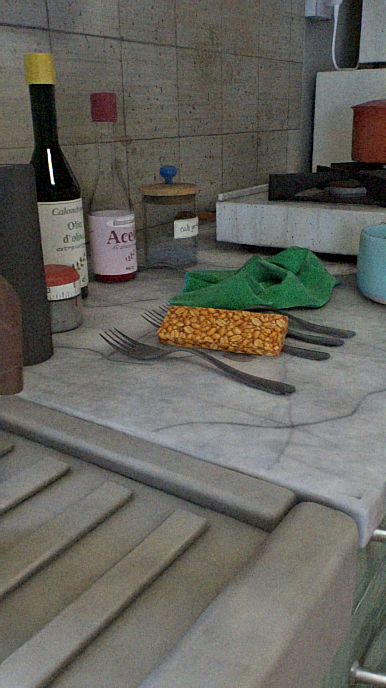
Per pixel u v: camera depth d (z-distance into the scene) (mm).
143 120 1032
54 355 569
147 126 1043
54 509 365
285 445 406
